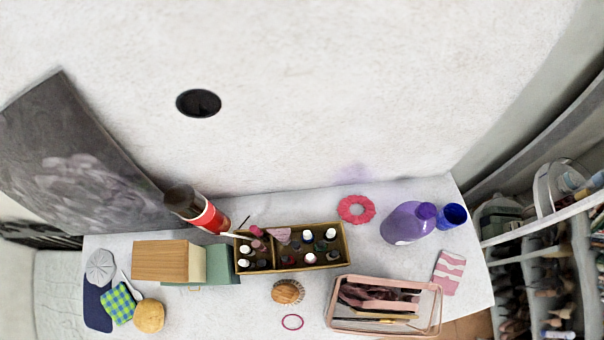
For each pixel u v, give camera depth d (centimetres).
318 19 17.7
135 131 29.3
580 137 50.8
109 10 10.7
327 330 42.9
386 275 48.5
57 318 76.1
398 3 15.5
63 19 8.8
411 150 45.7
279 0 15.0
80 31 11.3
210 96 26.1
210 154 39.1
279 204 57.3
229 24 16.9
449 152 47.8
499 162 67.0
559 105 35.6
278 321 44.1
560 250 68.4
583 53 18.2
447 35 19.1
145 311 38.4
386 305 30.7
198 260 40.4
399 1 15.2
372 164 50.1
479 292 44.7
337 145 41.6
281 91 27.6
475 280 46.3
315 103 30.6
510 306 91.7
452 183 59.4
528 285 77.8
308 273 49.3
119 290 45.1
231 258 46.7
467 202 94.6
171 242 36.2
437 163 52.8
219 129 33.1
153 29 15.0
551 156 65.7
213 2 13.9
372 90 28.8
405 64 24.2
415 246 51.4
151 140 32.2
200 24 16.1
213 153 38.9
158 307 41.2
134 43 15.8
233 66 22.5
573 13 9.0
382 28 18.9
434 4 15.0
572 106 30.2
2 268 64.0
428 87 28.3
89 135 24.0
